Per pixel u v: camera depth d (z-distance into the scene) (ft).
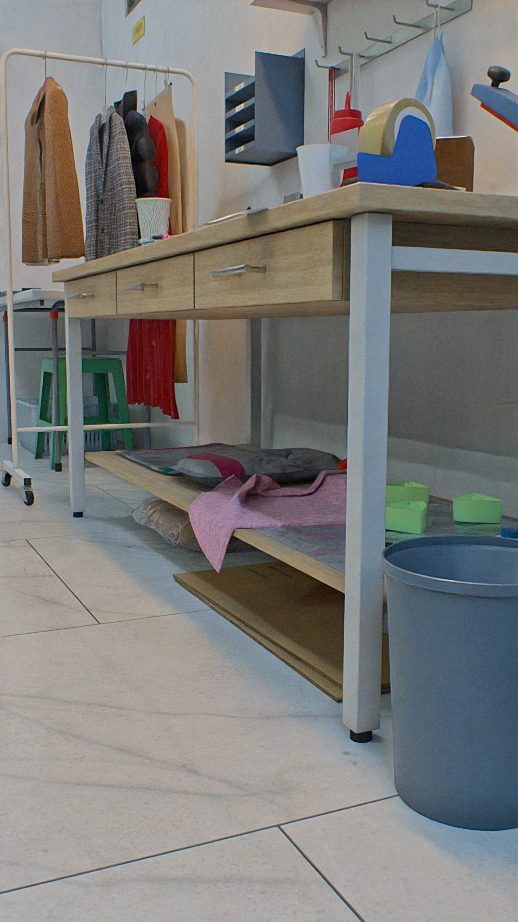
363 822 3.420
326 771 3.823
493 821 3.344
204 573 6.786
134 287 6.152
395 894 2.975
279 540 5.230
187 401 12.381
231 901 2.936
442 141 6.183
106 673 4.923
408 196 3.672
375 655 4.032
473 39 6.457
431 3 6.879
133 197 9.507
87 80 15.242
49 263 10.633
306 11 8.493
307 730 4.222
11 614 5.950
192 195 9.930
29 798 3.586
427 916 2.860
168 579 6.821
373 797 3.607
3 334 15.229
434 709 3.334
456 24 6.621
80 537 8.216
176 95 12.088
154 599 6.305
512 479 6.365
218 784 3.709
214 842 3.282
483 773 3.305
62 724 4.274
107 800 3.576
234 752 3.996
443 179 6.296
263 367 10.062
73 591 6.491
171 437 13.087
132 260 6.392
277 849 3.238
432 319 7.121
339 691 4.619
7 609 6.058
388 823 3.413
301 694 4.647
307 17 8.671
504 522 5.763
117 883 3.030
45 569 7.094
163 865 3.136
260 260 4.614
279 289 4.434
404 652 3.415
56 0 14.853
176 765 3.872
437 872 3.098
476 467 6.727
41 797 3.595
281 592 6.294
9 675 4.885
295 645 5.220
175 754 3.974
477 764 3.301
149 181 9.638
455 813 3.368
